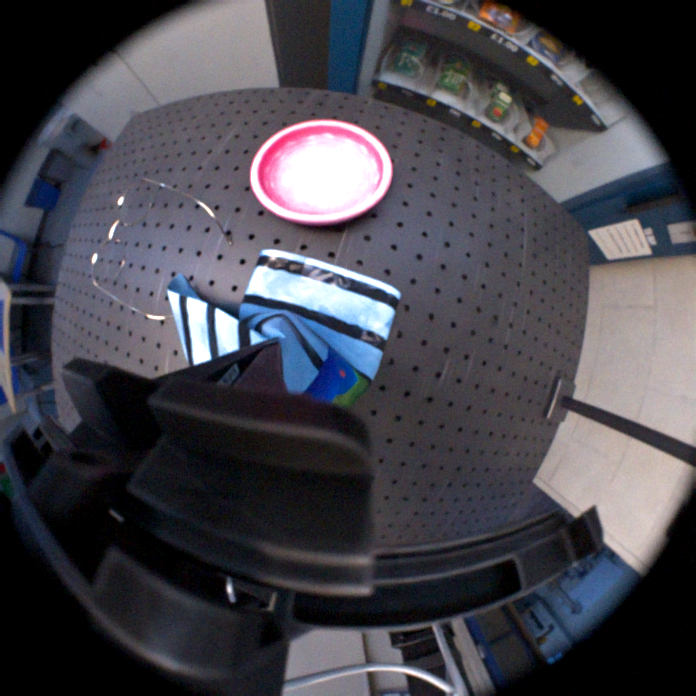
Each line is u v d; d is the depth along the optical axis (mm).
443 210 191
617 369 324
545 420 230
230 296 189
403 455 217
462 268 199
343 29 88
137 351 187
